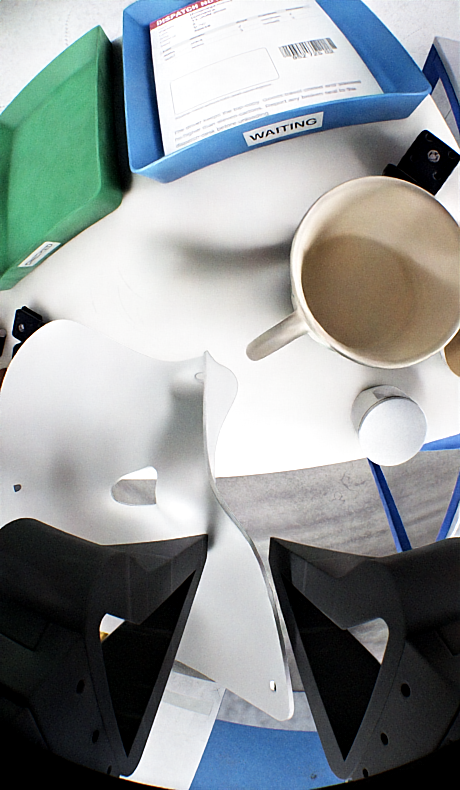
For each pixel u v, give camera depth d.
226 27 0.162
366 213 0.128
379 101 0.130
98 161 0.177
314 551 0.061
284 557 0.067
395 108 0.138
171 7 0.163
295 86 0.165
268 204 0.197
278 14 0.147
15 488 1.926
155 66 0.186
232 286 0.213
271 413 0.220
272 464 0.227
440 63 0.185
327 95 0.162
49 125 0.233
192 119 0.189
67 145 0.229
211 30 0.166
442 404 0.188
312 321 0.106
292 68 0.162
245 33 0.160
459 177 0.156
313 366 0.208
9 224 0.268
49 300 0.263
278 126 0.157
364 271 0.182
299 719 1.206
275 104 0.173
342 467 1.147
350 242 0.180
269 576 1.340
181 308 0.225
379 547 1.161
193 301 0.222
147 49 0.188
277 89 0.169
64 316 0.259
